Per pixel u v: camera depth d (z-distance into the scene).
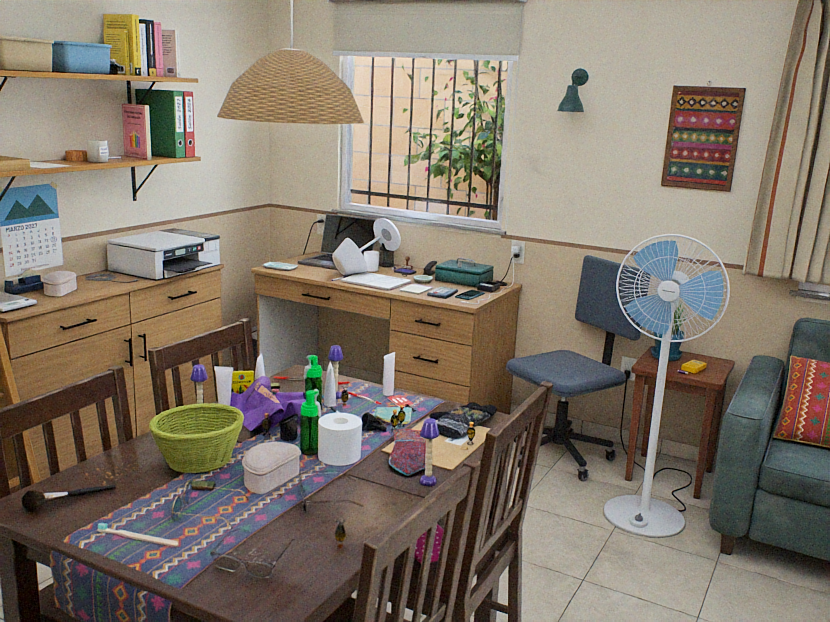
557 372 3.712
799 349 3.393
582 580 2.983
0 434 1.958
